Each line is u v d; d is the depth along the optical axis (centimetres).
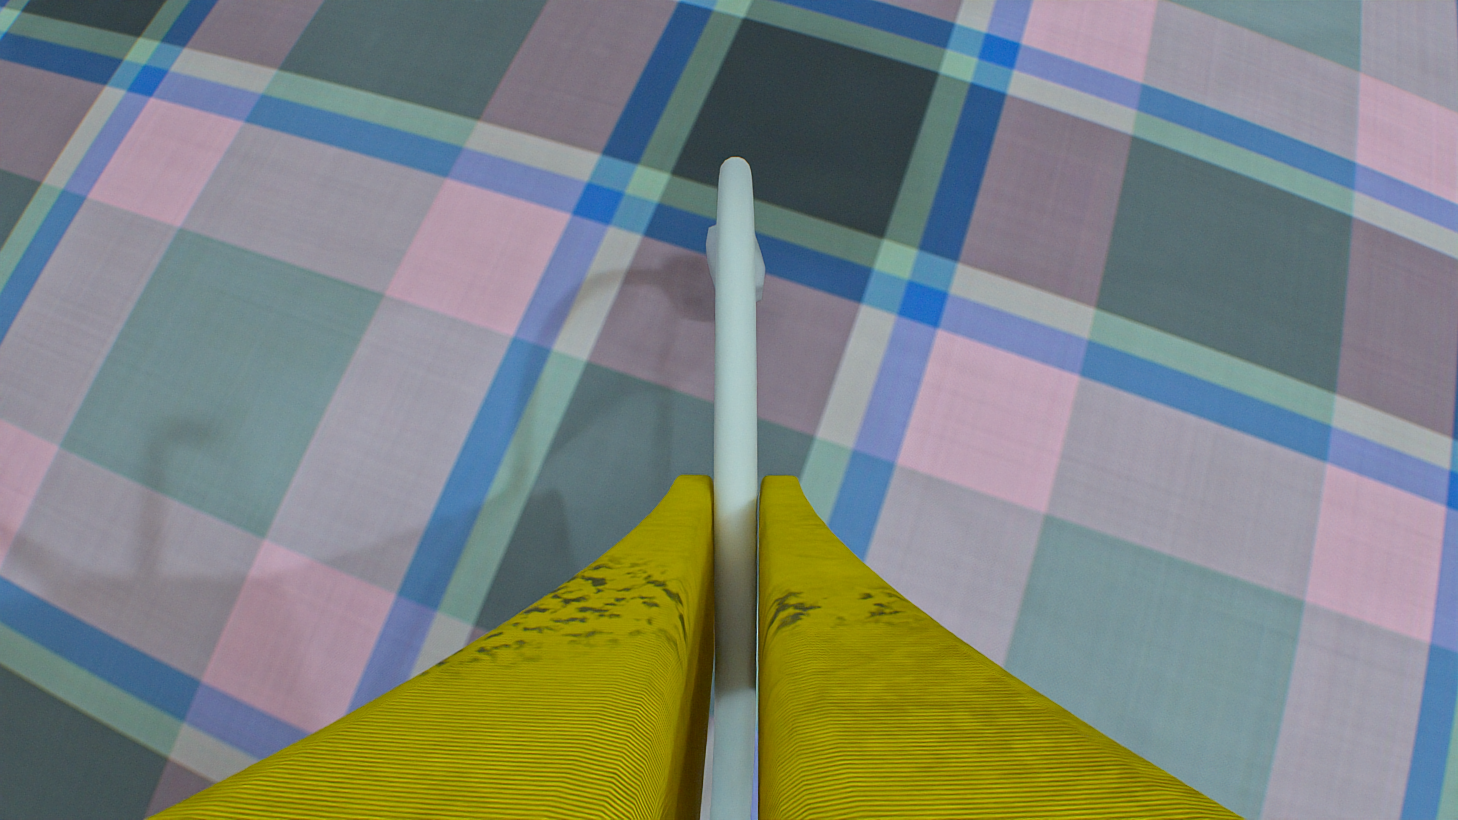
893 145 23.5
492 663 5.3
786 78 24.2
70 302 22.5
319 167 23.6
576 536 20.4
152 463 21.0
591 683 5.0
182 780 18.7
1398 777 18.4
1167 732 18.9
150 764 18.8
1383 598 19.7
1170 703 19.1
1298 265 22.4
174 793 18.7
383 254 22.7
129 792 18.6
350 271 22.6
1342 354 21.6
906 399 21.4
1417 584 19.8
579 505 20.7
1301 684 19.2
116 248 22.9
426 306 22.2
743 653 9.7
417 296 22.3
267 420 21.4
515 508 20.6
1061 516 20.5
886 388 21.5
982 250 22.6
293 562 20.3
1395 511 20.4
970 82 24.2
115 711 19.2
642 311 22.1
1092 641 19.6
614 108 24.0
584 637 5.7
